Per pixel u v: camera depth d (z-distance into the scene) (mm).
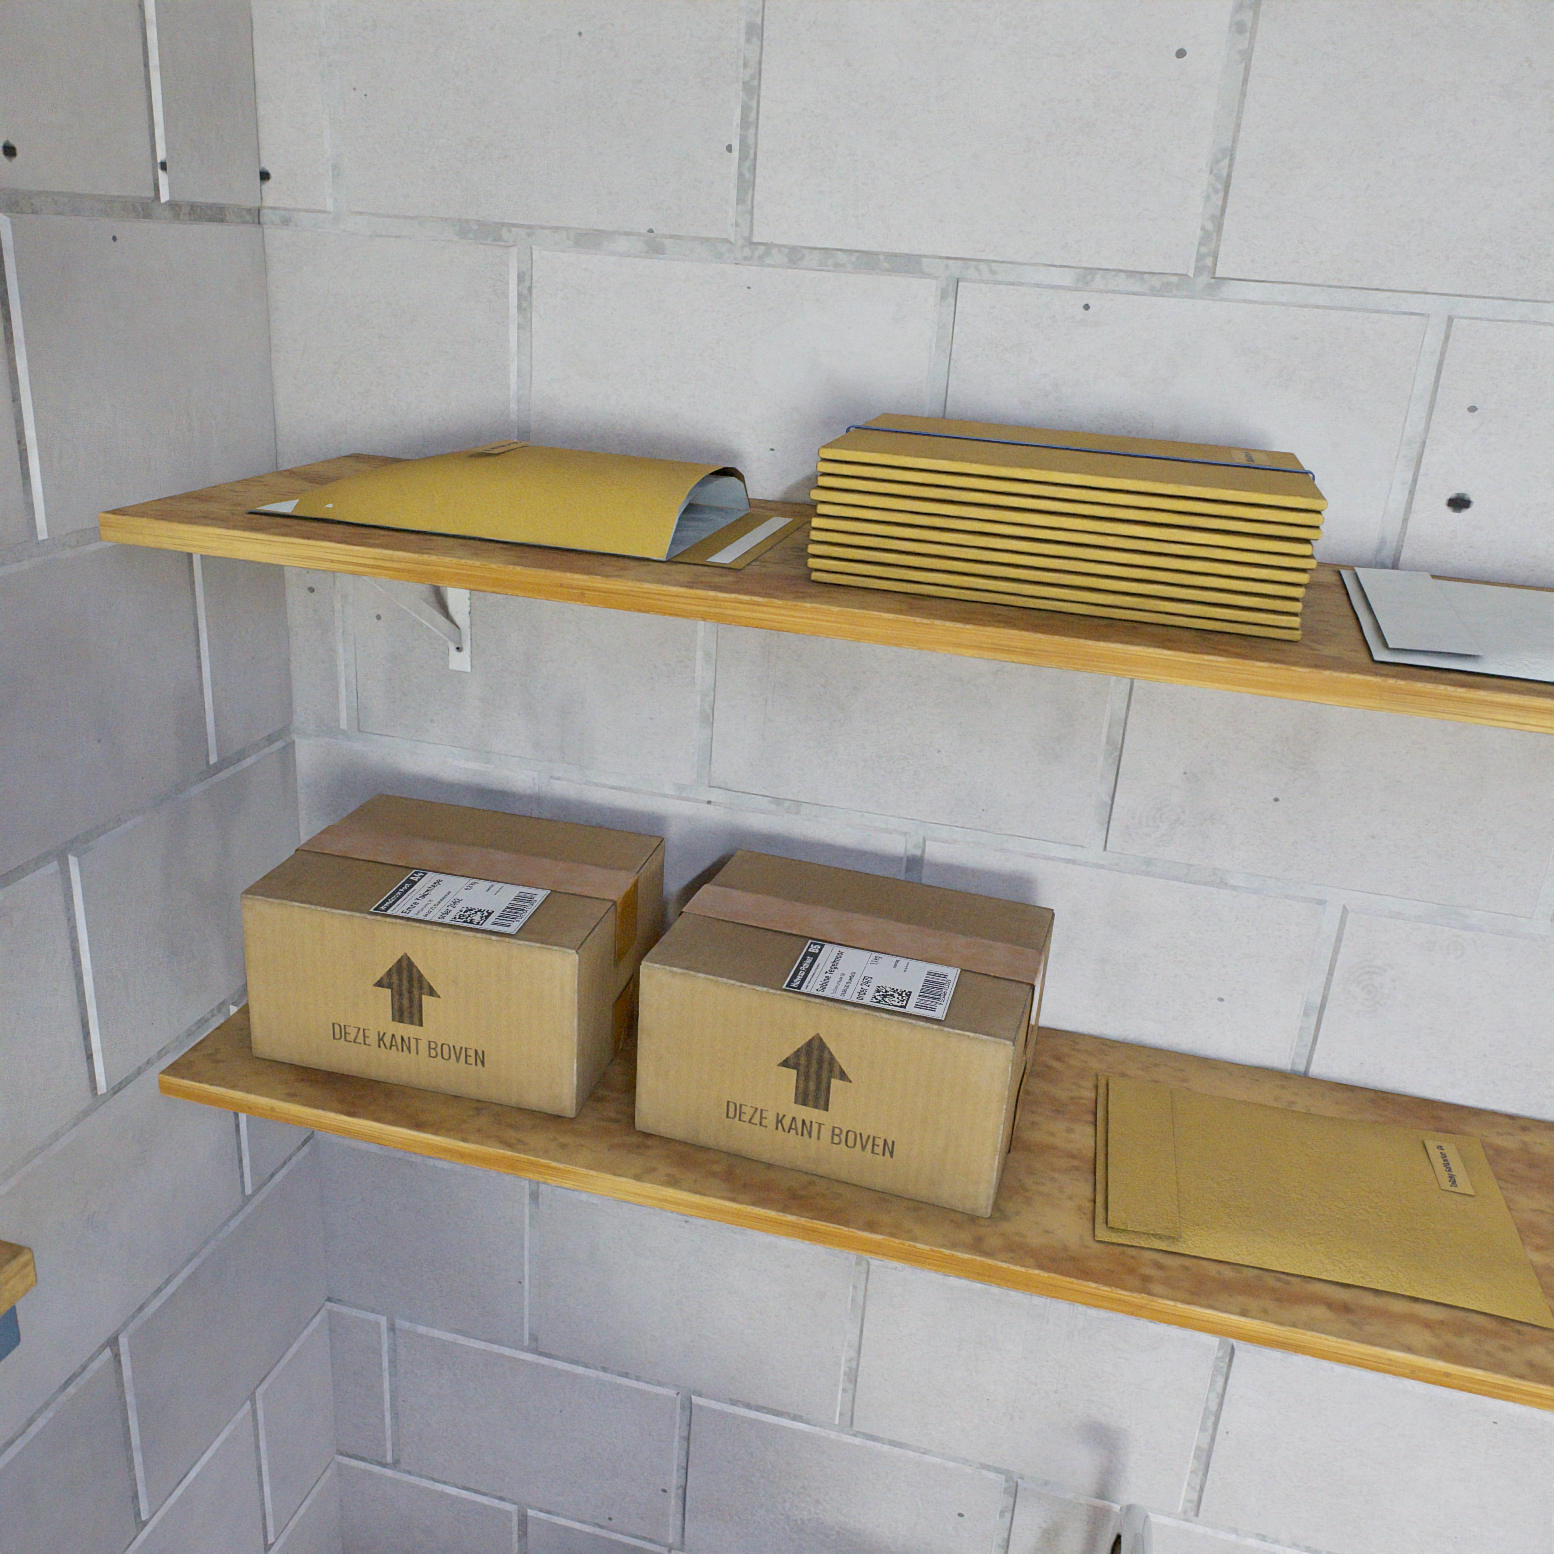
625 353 1045
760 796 1144
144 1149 1111
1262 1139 997
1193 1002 1102
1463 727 983
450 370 1084
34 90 848
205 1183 1200
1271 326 930
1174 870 1076
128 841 1035
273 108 1051
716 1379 1355
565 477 868
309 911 967
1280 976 1077
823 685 1093
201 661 1096
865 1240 888
